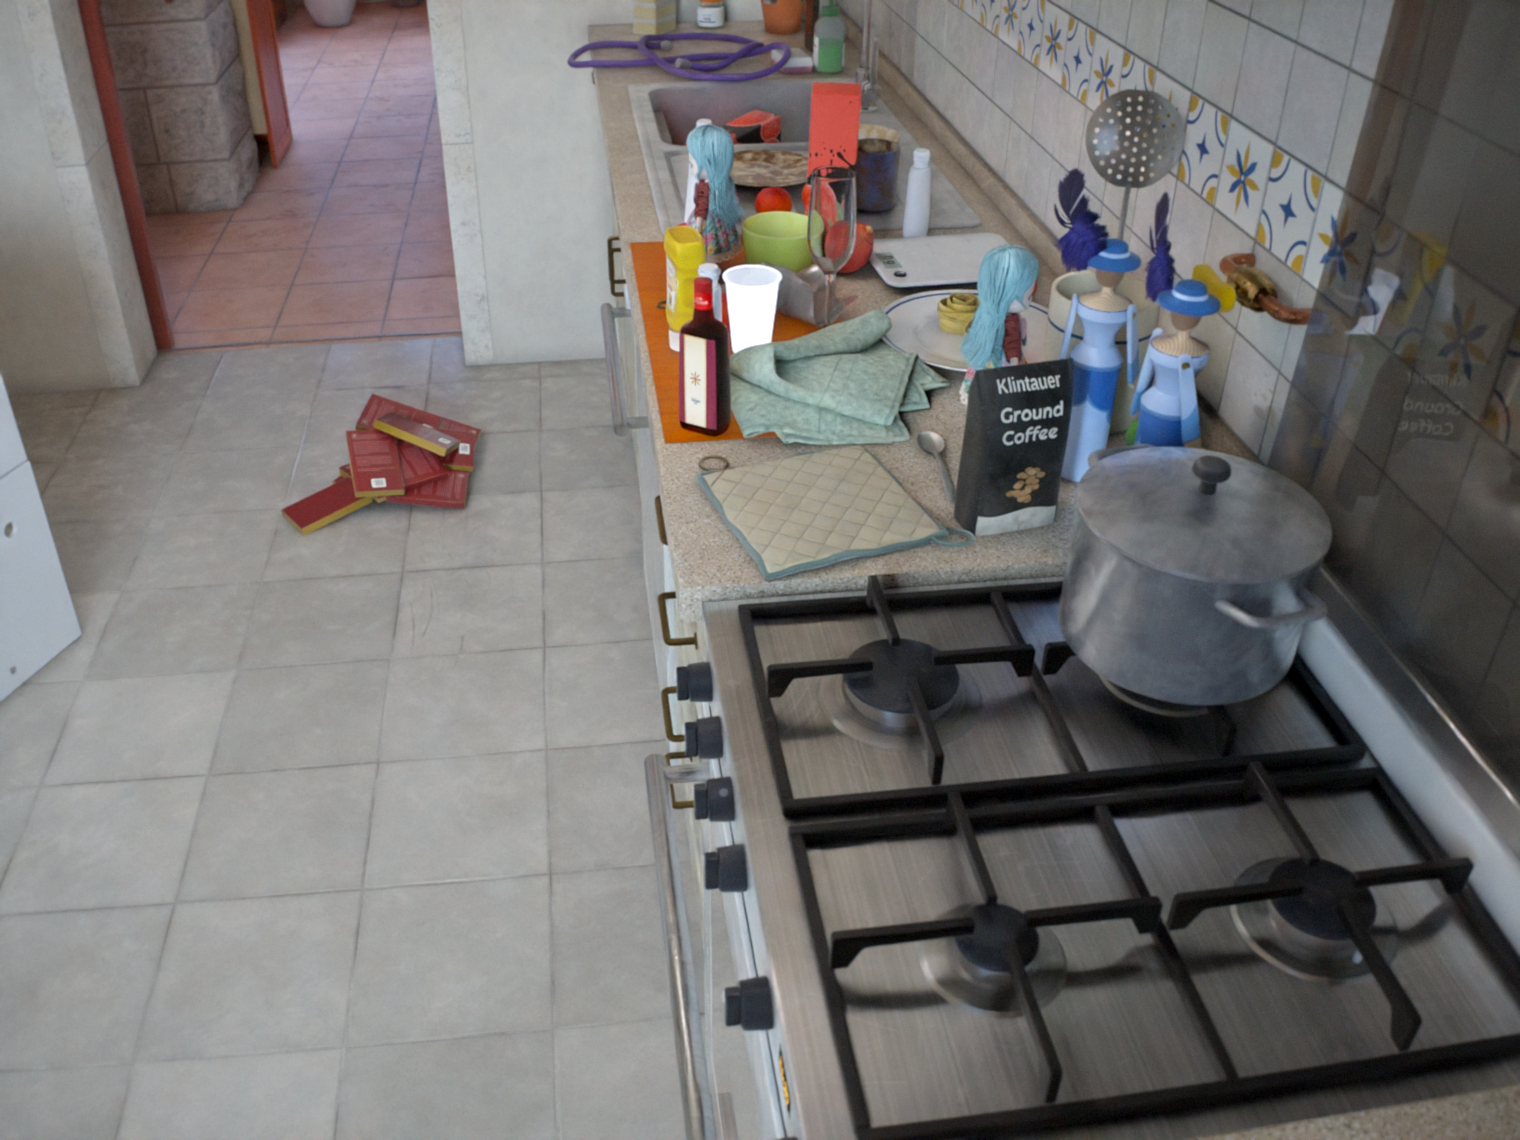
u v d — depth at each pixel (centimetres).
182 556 289.1
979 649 112.4
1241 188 135.9
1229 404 142.4
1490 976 88.6
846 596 124.0
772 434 148.7
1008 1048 84.5
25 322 343.4
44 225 330.0
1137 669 105.9
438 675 255.8
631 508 306.3
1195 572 99.3
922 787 103.0
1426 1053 82.4
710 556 128.7
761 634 120.8
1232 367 141.1
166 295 410.1
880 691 110.3
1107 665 107.8
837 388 149.5
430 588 279.7
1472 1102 78.9
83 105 322.5
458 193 340.2
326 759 235.9
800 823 101.3
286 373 363.9
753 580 125.4
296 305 402.7
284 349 376.7
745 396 151.4
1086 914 88.8
